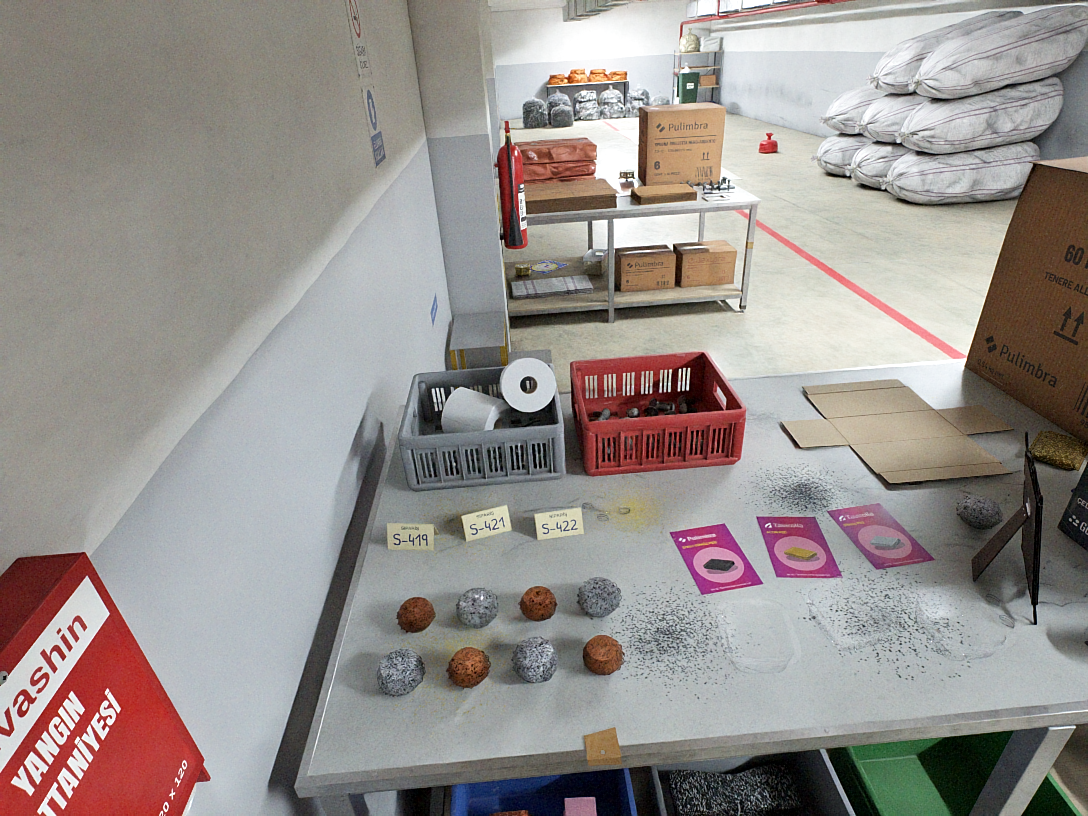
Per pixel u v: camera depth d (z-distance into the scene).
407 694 0.909
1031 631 0.940
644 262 4.494
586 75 17.248
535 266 5.253
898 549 1.102
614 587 1.009
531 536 1.188
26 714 0.400
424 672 0.940
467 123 3.056
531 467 1.316
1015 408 1.477
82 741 0.445
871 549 1.106
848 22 10.516
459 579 1.102
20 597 0.427
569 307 4.433
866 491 1.245
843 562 1.084
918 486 1.249
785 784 1.454
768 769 1.492
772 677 0.898
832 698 0.865
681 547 1.138
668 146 4.493
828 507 1.210
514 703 0.887
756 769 1.499
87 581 0.463
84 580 0.460
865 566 1.073
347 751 0.839
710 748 0.816
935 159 6.623
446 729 0.858
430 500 1.302
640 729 0.842
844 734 0.820
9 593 0.431
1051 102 6.284
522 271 5.016
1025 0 6.981
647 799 1.514
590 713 0.867
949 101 6.402
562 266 5.210
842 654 0.925
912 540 1.119
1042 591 1.004
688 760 0.857
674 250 4.711
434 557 1.154
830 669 0.904
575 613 1.021
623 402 1.578
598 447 1.292
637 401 1.579
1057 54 6.014
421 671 0.908
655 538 1.163
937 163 6.602
